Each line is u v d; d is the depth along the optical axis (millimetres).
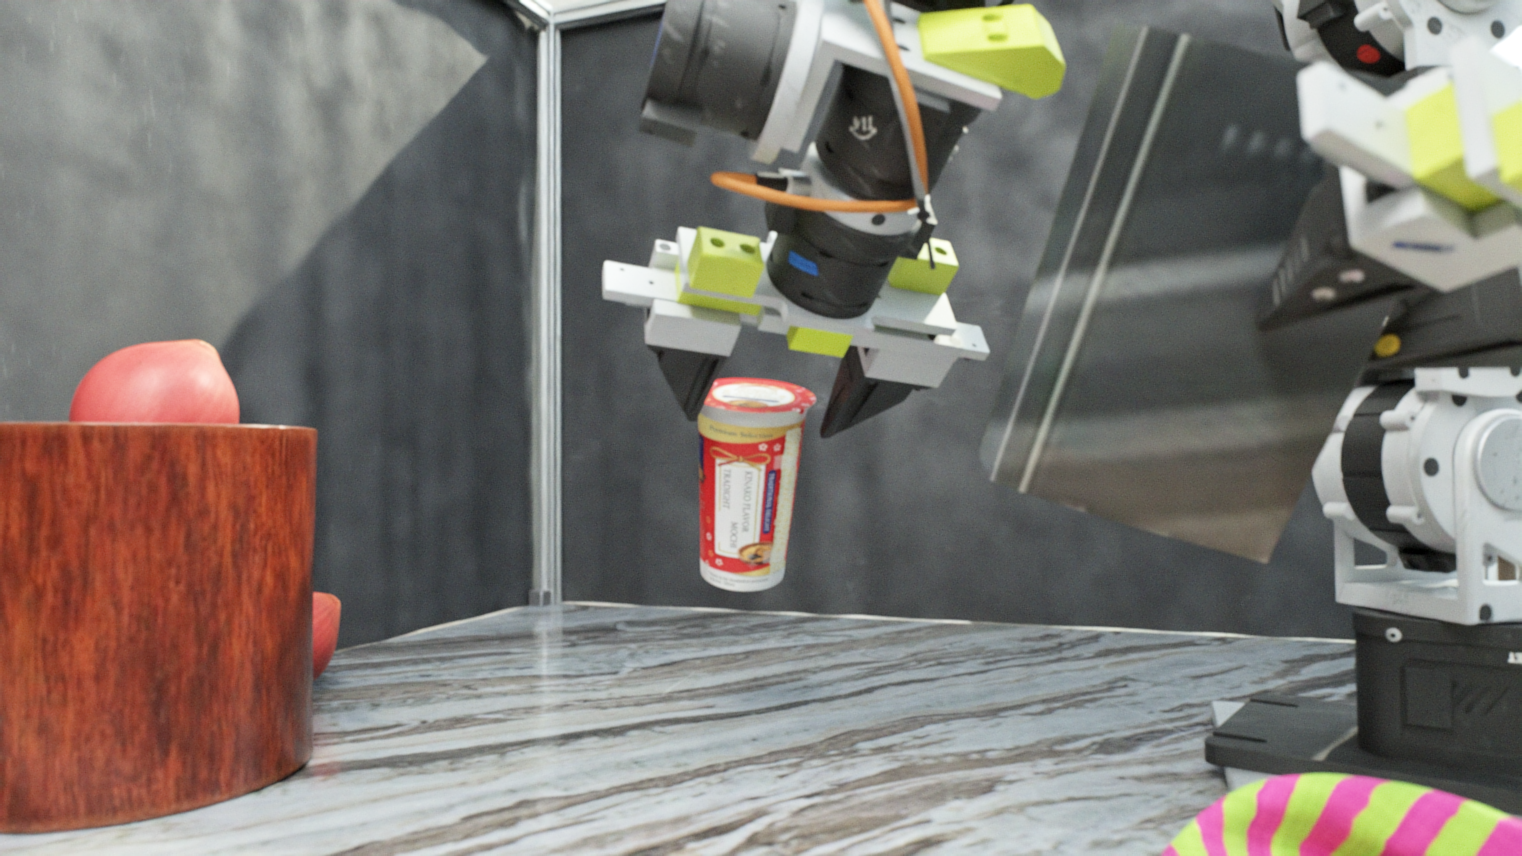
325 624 681
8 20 612
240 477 477
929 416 990
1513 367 341
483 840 418
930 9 444
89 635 436
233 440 474
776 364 1051
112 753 437
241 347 769
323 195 847
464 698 672
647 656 812
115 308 672
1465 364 346
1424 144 262
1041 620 945
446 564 986
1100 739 560
